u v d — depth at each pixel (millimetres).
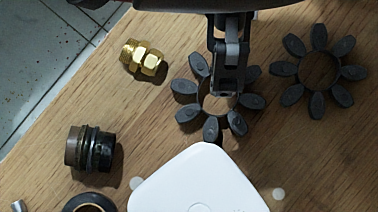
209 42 662
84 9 1669
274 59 825
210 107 823
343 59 825
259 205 787
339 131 822
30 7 1668
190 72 824
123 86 823
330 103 823
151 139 821
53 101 822
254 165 821
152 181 788
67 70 1664
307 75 824
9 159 820
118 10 1669
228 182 786
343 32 826
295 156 821
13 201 818
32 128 821
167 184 786
